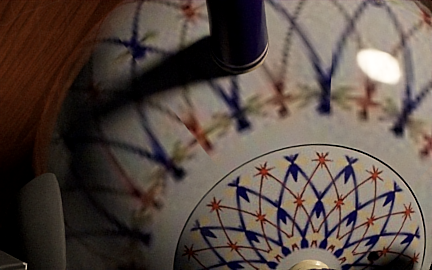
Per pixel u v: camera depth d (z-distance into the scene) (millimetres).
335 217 147
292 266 151
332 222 148
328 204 147
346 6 150
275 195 147
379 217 149
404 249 154
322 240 149
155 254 161
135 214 159
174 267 161
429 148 150
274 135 146
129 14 173
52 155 178
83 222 169
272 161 147
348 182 146
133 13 172
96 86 166
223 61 146
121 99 159
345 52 146
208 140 149
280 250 150
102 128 162
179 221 155
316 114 145
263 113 146
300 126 146
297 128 146
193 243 155
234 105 148
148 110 155
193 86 150
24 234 143
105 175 162
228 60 145
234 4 134
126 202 160
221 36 141
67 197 172
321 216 147
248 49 142
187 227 155
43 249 140
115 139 159
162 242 159
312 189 146
